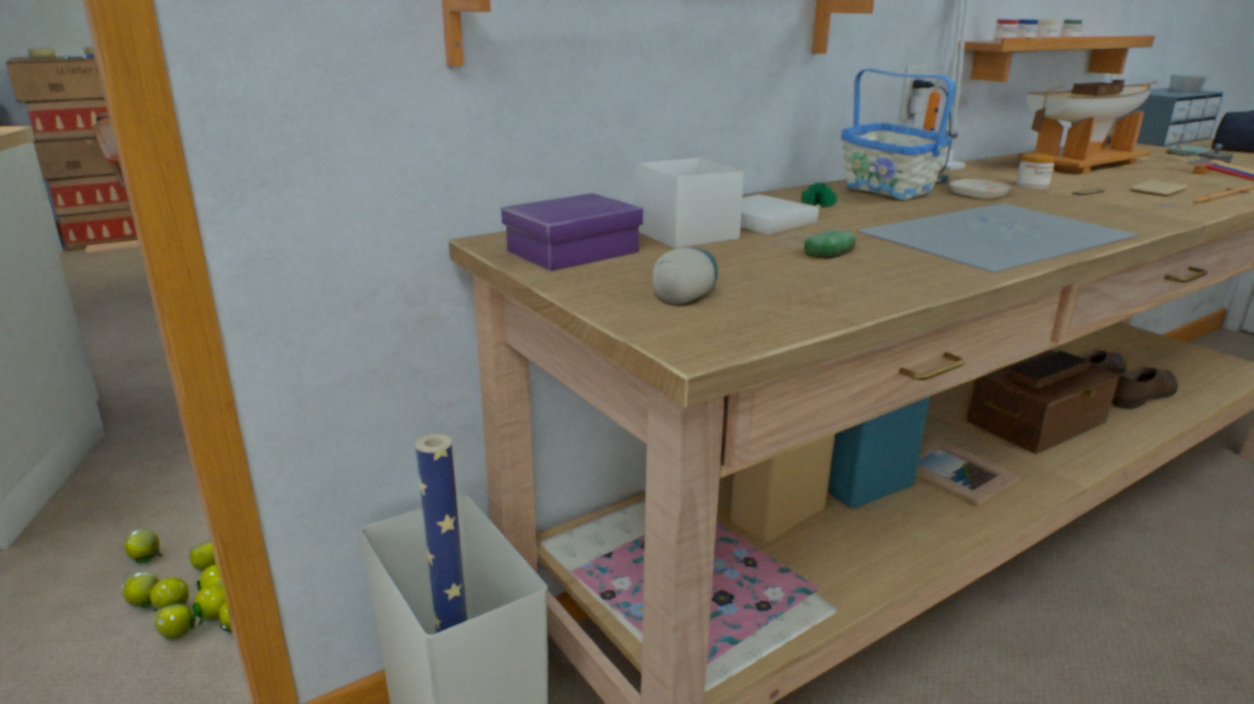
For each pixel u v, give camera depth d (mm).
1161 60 2408
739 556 1502
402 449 1384
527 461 1421
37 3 4190
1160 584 1895
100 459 2361
